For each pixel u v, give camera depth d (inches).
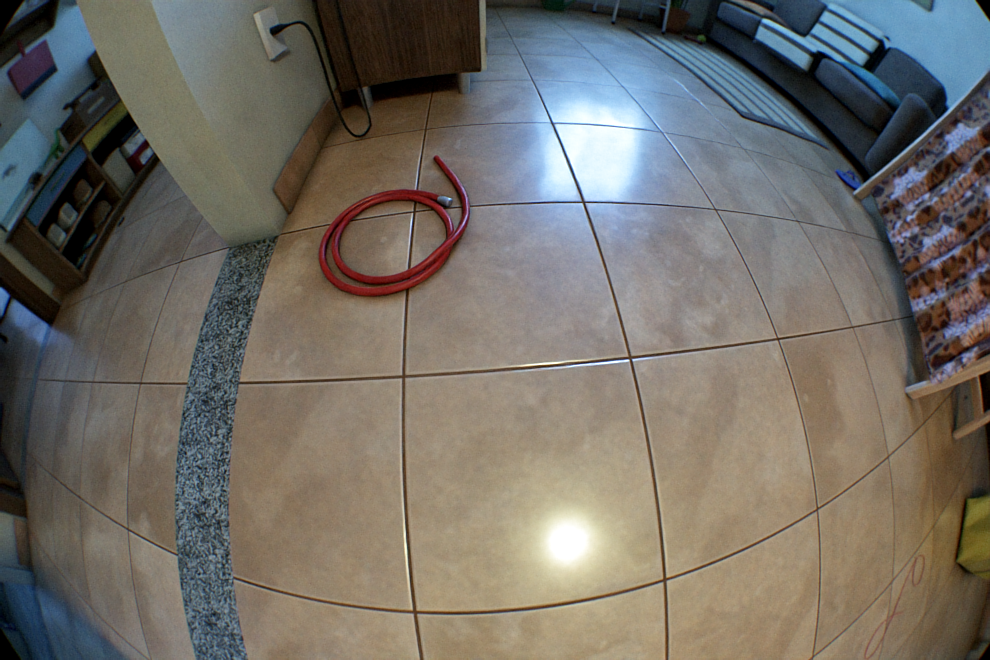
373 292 19.19
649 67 40.43
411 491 14.76
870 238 24.88
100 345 17.90
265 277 20.57
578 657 10.71
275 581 11.90
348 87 27.64
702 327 18.70
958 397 13.75
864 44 20.92
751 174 27.08
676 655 10.12
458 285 19.95
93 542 9.12
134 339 18.27
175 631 8.27
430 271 19.82
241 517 13.34
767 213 24.22
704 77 41.16
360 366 17.64
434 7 21.06
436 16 22.02
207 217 18.63
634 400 16.77
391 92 33.39
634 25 60.15
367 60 25.20
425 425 16.26
